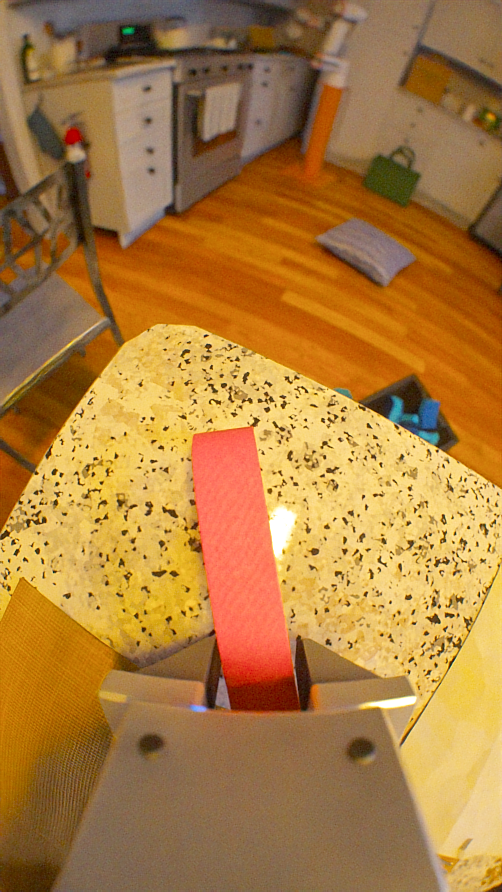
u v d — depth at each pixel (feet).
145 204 4.132
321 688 0.255
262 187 5.803
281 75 4.251
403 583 0.459
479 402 4.561
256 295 4.531
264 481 0.482
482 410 4.517
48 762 0.284
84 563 0.406
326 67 3.406
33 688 0.323
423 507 0.506
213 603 0.348
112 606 0.393
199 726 0.187
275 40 4.547
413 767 0.343
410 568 0.469
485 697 0.402
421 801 0.308
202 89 2.948
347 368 4.309
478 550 0.495
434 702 0.394
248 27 3.755
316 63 3.362
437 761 0.349
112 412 0.483
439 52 3.025
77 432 0.464
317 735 0.179
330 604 0.436
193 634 0.398
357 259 4.813
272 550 0.359
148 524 0.438
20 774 0.263
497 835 0.271
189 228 4.937
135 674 0.263
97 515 0.430
